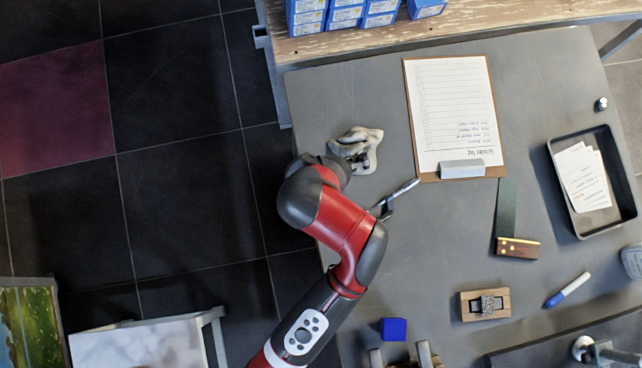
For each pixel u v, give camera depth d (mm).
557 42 1420
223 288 2065
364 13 1329
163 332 1446
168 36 2233
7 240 2067
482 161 1344
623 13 1471
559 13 1447
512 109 1381
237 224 2109
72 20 2236
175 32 2237
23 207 2092
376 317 1282
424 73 1386
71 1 2252
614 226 1296
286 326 999
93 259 2067
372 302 1288
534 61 1407
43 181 2113
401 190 1322
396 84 1383
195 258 2082
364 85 1379
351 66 1387
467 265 1309
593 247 1326
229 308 2053
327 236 914
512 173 1352
